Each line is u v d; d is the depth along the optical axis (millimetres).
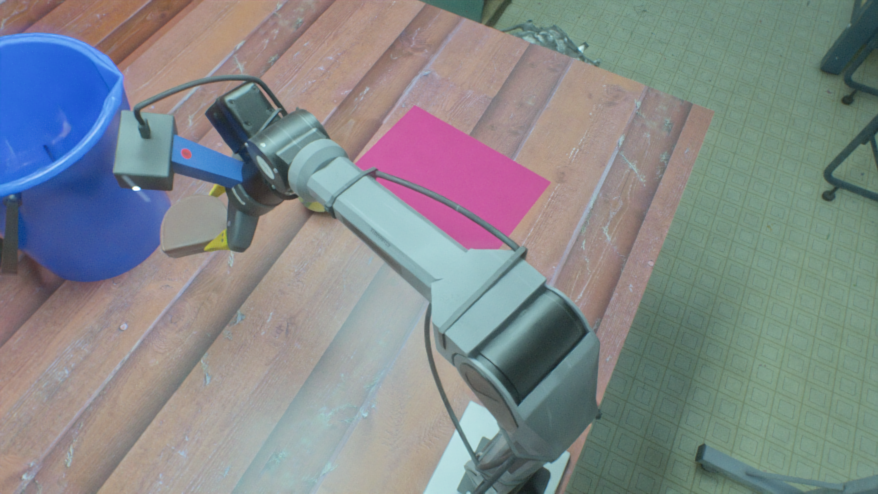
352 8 1216
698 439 1538
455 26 1195
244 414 795
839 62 2174
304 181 480
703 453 1420
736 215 1898
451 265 411
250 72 1117
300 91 1095
